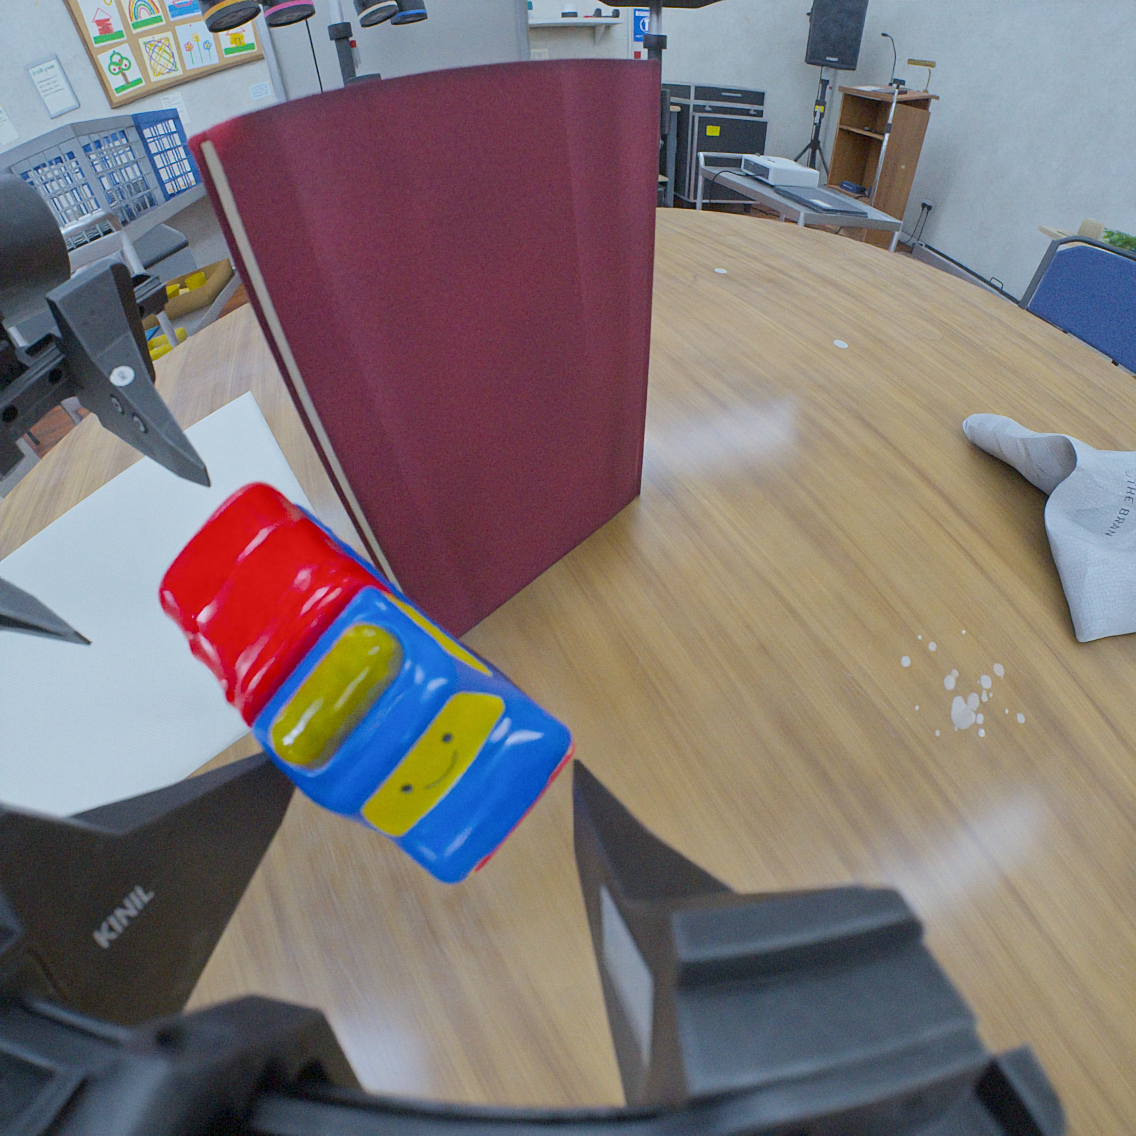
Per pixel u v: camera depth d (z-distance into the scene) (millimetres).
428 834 95
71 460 380
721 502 296
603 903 72
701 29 2476
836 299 477
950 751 197
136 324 130
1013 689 211
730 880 176
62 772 195
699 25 2451
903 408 355
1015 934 141
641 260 183
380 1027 141
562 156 128
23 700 220
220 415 389
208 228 2709
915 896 160
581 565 273
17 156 566
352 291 114
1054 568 255
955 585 253
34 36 1404
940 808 182
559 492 238
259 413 382
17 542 312
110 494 338
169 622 257
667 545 278
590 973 156
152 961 58
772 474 309
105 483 349
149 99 1918
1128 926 130
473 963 159
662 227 614
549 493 232
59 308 95
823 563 267
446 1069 132
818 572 264
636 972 53
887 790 191
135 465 359
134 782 196
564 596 261
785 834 185
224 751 211
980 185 2184
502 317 155
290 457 342
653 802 198
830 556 270
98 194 695
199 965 68
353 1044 136
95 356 107
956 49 1865
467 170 112
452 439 172
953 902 155
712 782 202
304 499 313
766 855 180
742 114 2518
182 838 72
